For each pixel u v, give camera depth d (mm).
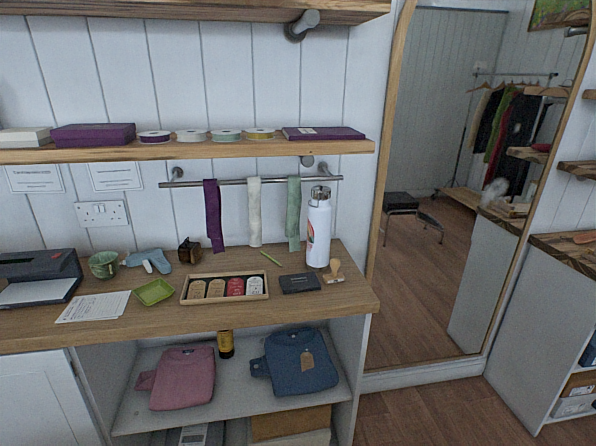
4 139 711
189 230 1088
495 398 1583
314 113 996
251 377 1130
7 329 752
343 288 917
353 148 826
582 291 1167
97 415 890
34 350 743
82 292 883
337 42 922
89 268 992
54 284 886
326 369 1099
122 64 854
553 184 1273
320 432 1216
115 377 1007
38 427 843
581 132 1193
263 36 883
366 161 1094
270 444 1186
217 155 774
